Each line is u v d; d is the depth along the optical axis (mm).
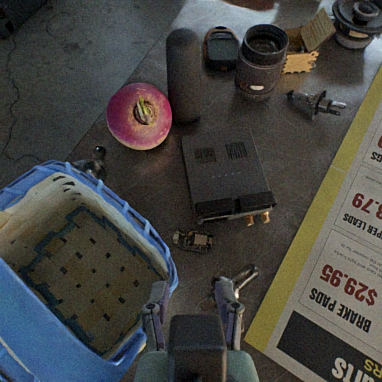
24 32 2025
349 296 343
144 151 435
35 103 1757
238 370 127
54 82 1829
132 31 2030
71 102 1761
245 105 472
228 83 492
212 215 362
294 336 326
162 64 510
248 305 344
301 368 312
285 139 444
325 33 452
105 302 342
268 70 403
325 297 343
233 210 351
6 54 1934
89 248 366
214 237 379
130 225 288
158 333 167
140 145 398
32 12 2093
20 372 226
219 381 110
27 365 117
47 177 293
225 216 366
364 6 489
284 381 312
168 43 340
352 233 376
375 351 318
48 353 119
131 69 1876
